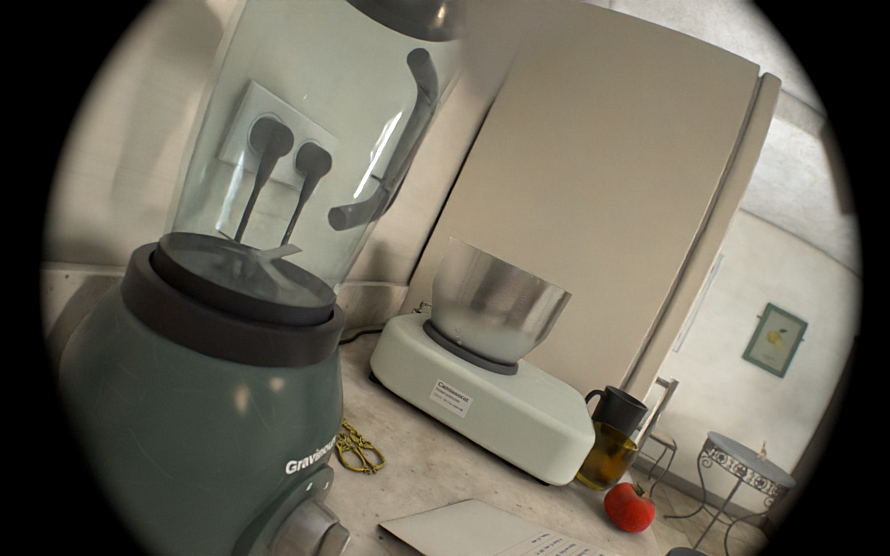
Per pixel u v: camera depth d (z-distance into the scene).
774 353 2.895
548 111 0.831
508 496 0.408
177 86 0.262
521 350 0.541
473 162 0.877
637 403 0.686
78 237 0.239
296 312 0.176
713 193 0.730
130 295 0.147
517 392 0.493
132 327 0.141
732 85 0.717
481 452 0.482
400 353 0.508
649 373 0.756
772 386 2.897
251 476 0.152
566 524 0.398
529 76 0.845
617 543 0.396
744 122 0.721
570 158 0.815
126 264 0.289
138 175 0.267
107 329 0.142
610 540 0.398
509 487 0.427
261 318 0.164
